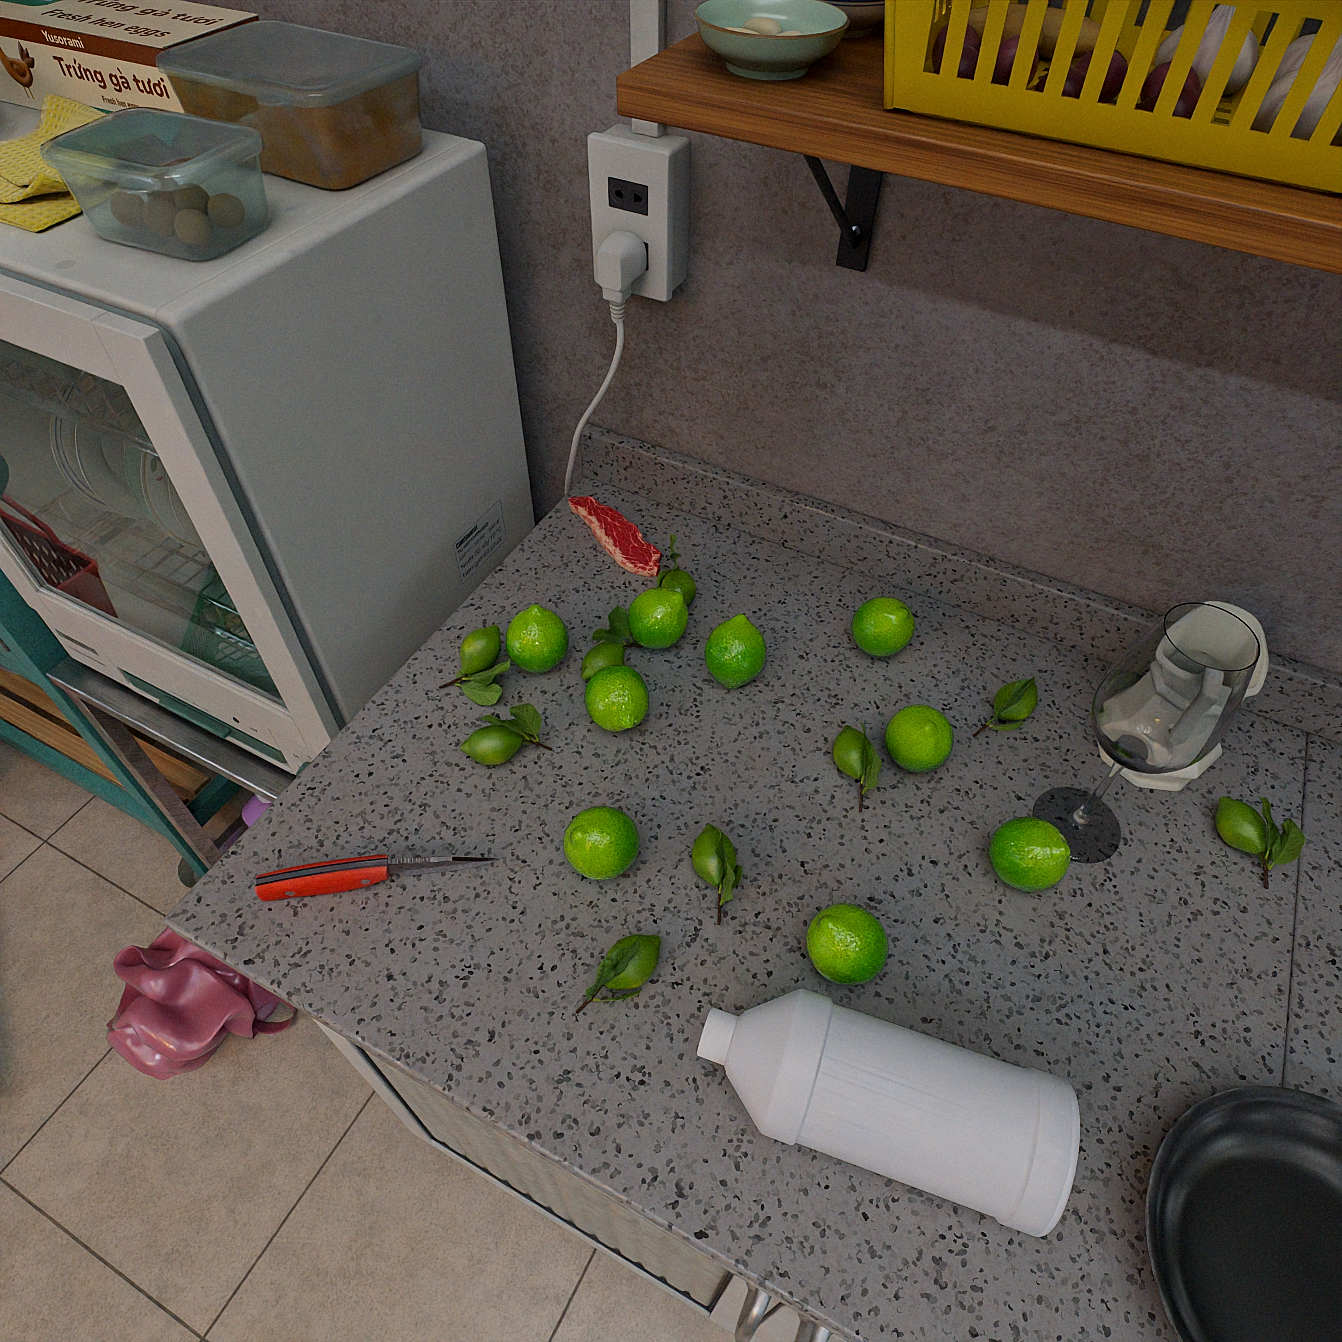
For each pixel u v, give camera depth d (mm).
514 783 728
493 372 853
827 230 694
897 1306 506
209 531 655
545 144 755
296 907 654
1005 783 739
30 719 1535
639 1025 605
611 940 644
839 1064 510
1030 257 639
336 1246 1205
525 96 733
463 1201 1244
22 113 752
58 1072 1339
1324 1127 549
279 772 989
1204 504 703
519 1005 612
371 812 707
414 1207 1238
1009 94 421
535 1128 562
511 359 872
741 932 650
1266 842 679
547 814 710
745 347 801
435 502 847
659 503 961
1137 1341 497
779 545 922
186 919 646
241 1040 1377
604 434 938
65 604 942
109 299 554
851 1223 532
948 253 664
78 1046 1364
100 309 545
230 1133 1292
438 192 698
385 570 817
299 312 621
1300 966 641
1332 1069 595
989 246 647
